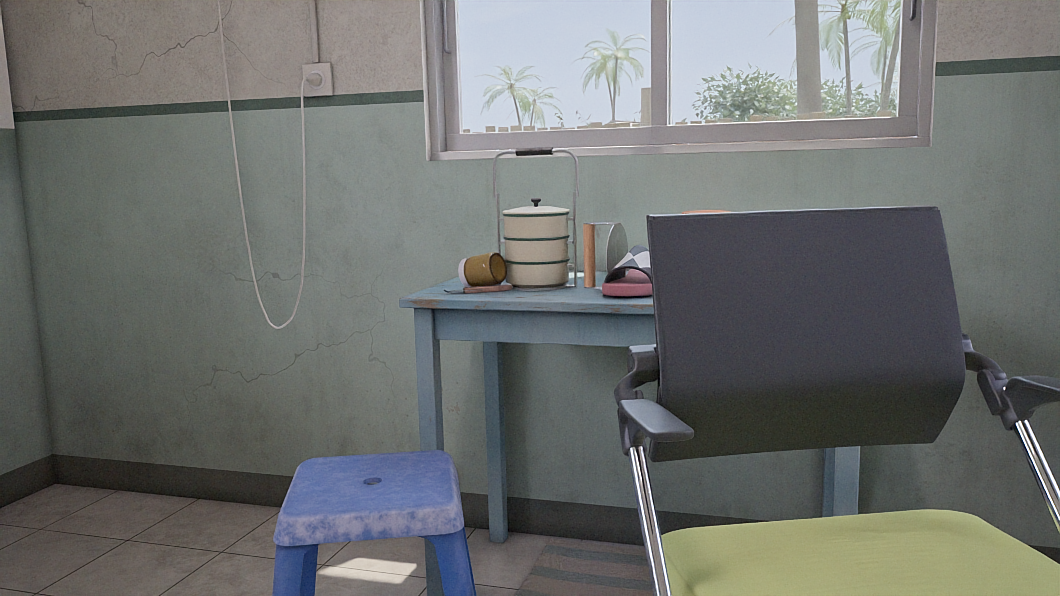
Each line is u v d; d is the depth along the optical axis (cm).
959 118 184.9
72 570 215.8
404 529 142.8
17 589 206.6
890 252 118.5
